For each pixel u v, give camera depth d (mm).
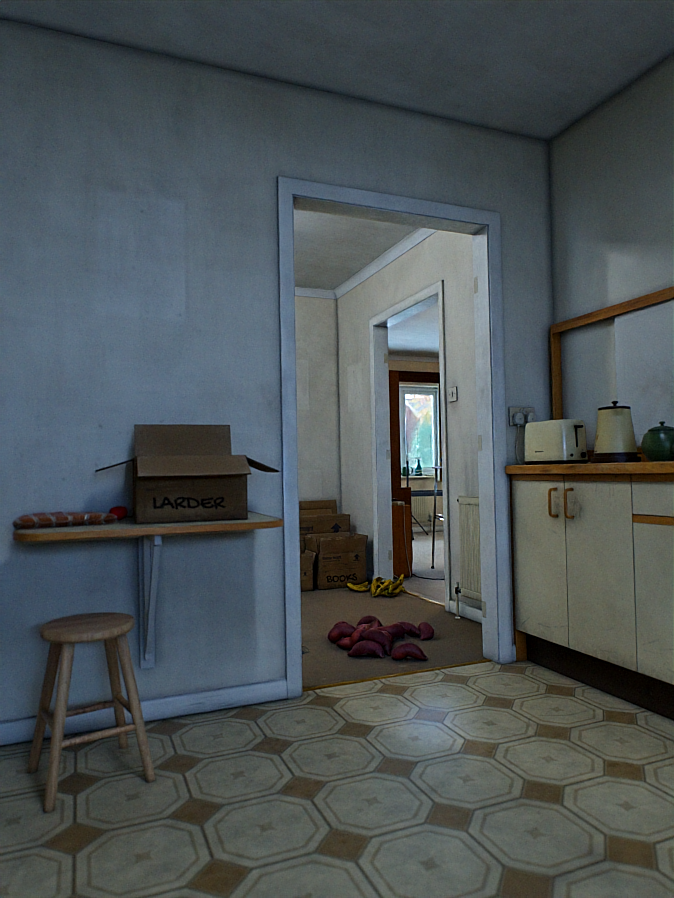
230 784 1819
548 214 3083
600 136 2789
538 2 2165
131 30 2261
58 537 1750
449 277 3931
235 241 2482
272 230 2542
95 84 2301
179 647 2352
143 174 2356
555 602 2663
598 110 2798
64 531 1772
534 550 2783
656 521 2191
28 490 2176
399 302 4544
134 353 2324
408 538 5237
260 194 2527
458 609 3775
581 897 1314
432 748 2027
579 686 2569
